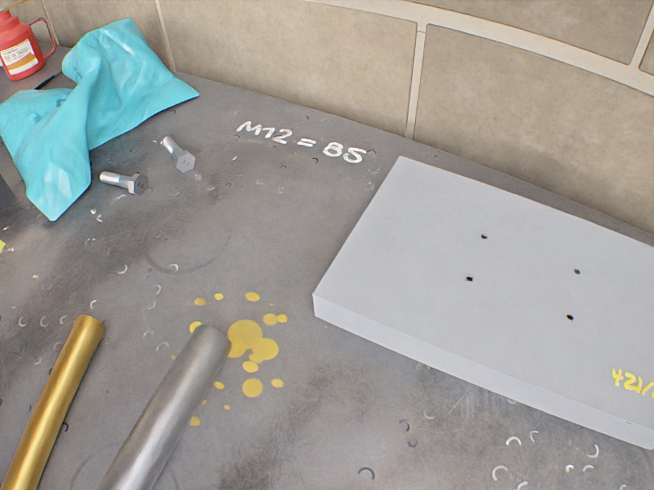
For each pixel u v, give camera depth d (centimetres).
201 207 37.5
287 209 37.0
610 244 29.8
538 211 32.3
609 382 22.7
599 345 24.4
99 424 24.6
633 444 22.5
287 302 30.9
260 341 28.8
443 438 24.1
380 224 31.6
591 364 23.6
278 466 23.3
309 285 31.8
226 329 29.5
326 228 35.5
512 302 26.9
